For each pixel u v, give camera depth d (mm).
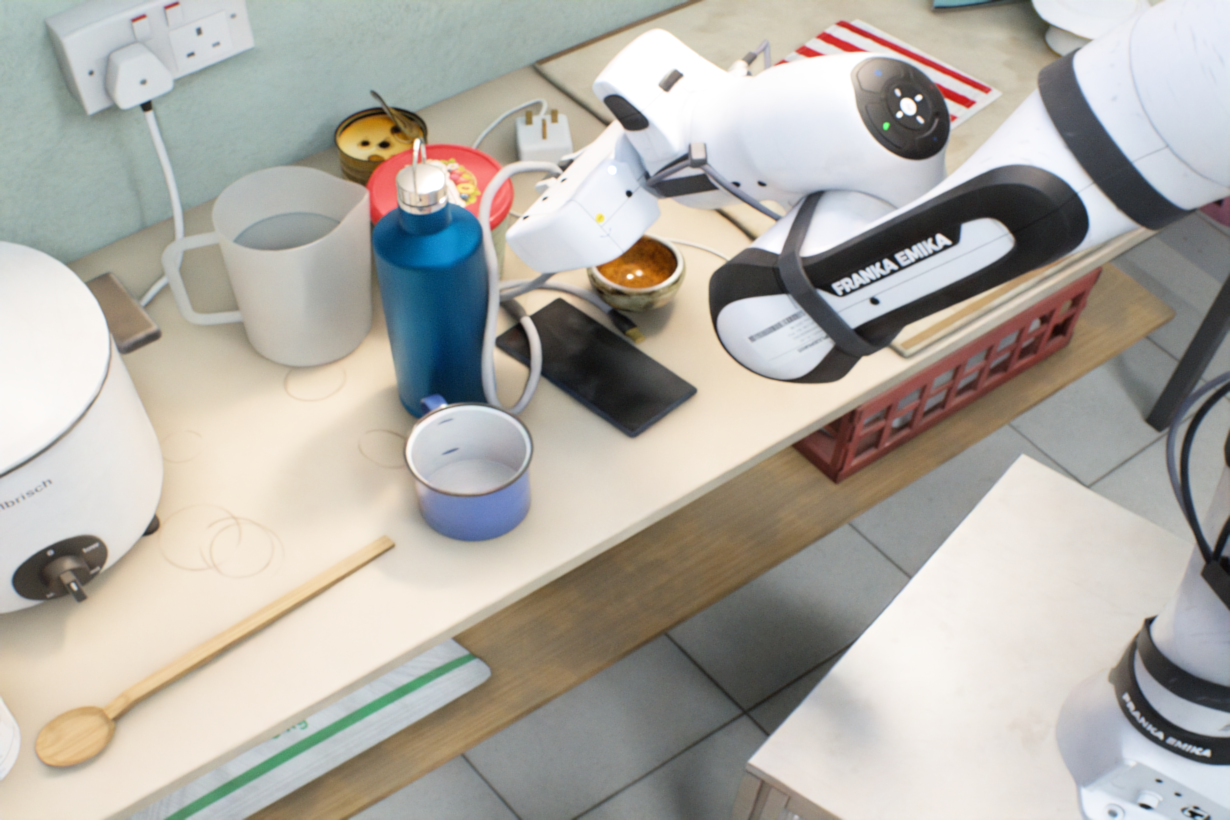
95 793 958
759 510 1739
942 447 1802
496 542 1093
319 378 1184
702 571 1685
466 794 1731
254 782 1471
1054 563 1214
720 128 881
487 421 1087
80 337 956
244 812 1459
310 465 1132
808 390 1189
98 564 1031
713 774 1756
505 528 1087
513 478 1034
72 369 938
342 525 1099
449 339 1061
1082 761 1078
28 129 1129
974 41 1461
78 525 988
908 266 765
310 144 1343
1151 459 2062
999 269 740
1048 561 1216
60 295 977
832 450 1785
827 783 1090
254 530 1094
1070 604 1190
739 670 1844
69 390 929
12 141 1127
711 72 925
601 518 1109
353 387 1179
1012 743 1112
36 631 1034
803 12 1480
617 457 1144
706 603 1661
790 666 1849
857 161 826
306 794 1503
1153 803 1037
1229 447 884
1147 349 2190
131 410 1009
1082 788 1079
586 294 1236
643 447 1150
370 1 1252
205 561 1076
